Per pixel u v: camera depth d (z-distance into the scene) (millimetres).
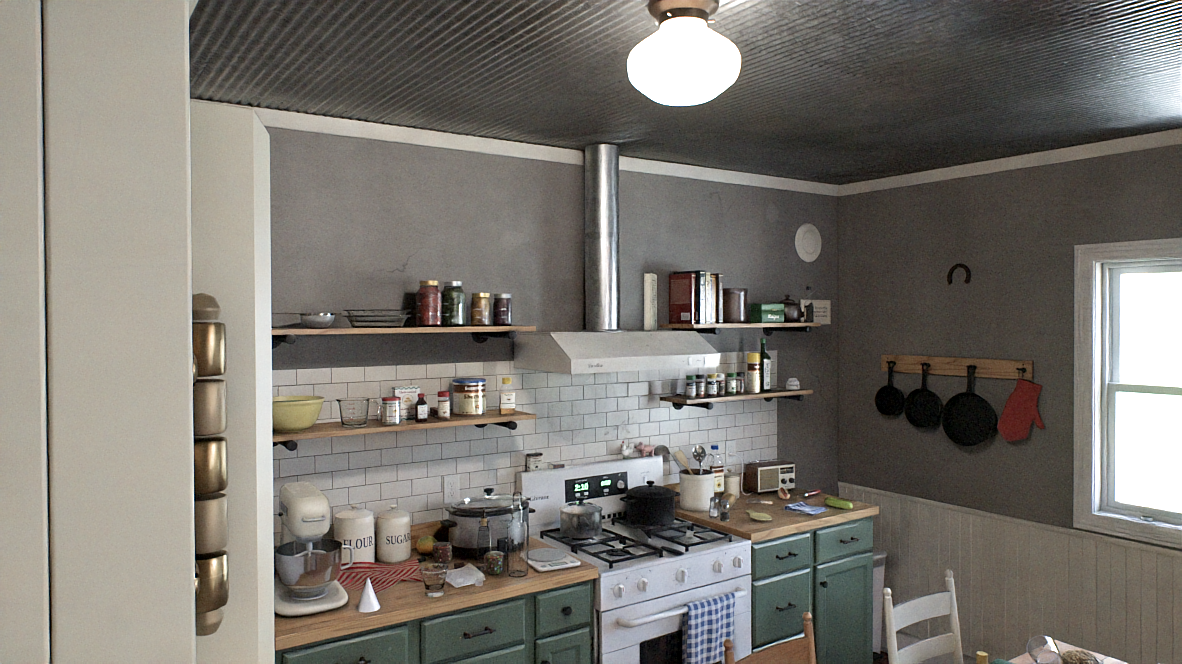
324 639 2355
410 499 3168
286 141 2895
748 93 2676
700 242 4013
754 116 2995
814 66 2398
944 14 1988
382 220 3097
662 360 3297
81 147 118
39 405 115
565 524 3298
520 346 3369
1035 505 3699
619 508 3645
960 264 3978
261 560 164
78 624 118
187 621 126
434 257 3218
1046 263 3647
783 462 4150
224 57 2295
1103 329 3507
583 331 3471
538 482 3416
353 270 3036
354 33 2093
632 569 2980
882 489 4374
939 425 4091
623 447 3689
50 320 116
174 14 124
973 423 3894
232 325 160
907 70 2435
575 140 3410
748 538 3349
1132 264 3411
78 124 117
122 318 121
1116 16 2010
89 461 119
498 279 3380
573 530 3277
